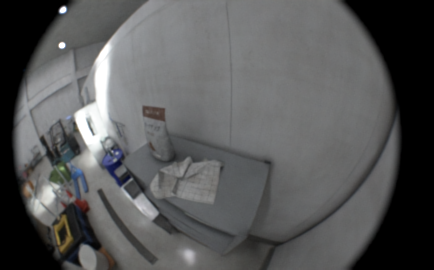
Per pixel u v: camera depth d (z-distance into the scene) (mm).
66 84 4591
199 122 844
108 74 1279
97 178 2718
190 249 1467
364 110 209
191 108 816
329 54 238
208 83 658
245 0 285
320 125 428
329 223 428
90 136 2531
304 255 457
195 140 958
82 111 2130
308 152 528
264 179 587
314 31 220
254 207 462
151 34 628
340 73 245
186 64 655
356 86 204
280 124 560
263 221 1089
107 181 2676
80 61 5135
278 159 661
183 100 816
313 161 527
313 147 498
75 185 2182
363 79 151
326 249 269
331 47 210
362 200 190
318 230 518
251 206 469
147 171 685
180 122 943
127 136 1853
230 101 650
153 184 601
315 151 498
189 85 728
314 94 385
